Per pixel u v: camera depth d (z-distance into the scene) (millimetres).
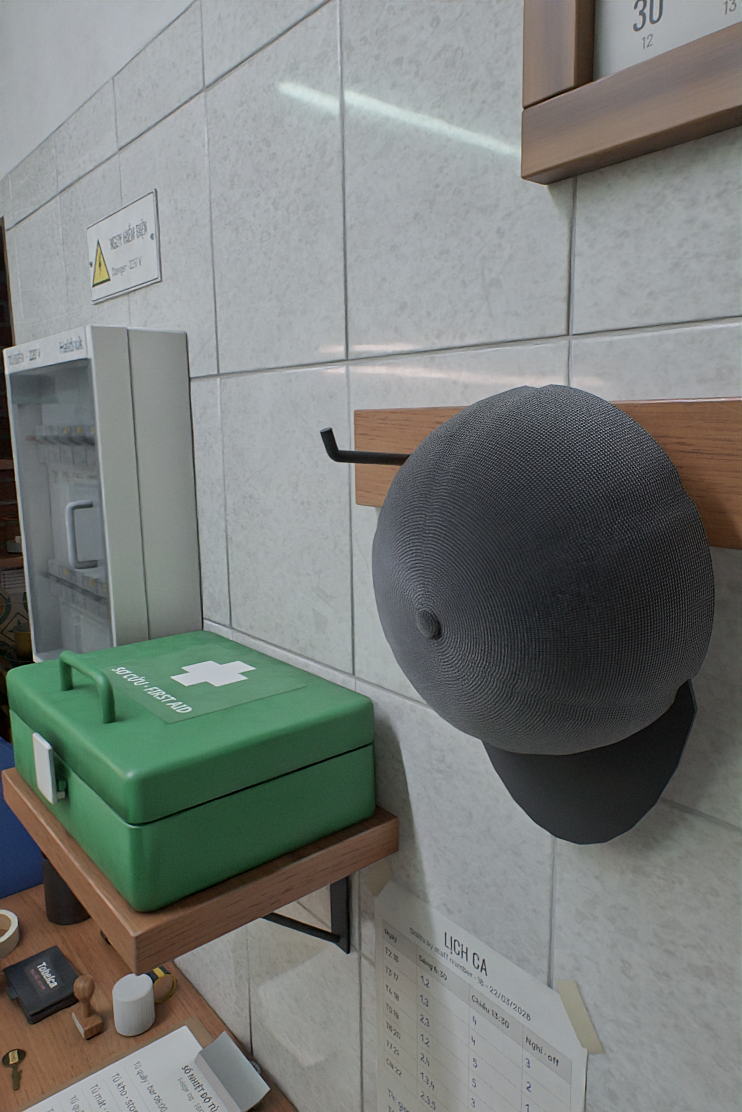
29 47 1019
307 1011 764
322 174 582
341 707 572
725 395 369
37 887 1196
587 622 321
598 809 422
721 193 358
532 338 452
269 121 626
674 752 379
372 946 660
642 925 444
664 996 438
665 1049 442
